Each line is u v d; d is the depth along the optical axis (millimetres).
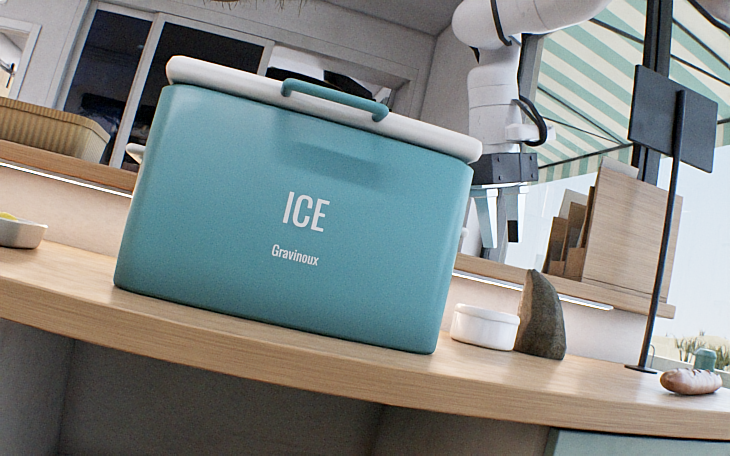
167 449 946
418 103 4109
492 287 1104
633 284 1130
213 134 551
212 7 3773
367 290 583
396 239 592
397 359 519
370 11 3978
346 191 581
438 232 604
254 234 558
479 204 747
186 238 542
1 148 831
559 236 1262
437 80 3880
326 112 582
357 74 4523
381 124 594
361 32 4025
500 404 496
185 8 3729
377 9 3922
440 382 483
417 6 3742
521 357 825
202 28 3761
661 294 1148
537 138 698
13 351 610
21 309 403
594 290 1082
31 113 874
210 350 438
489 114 727
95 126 933
